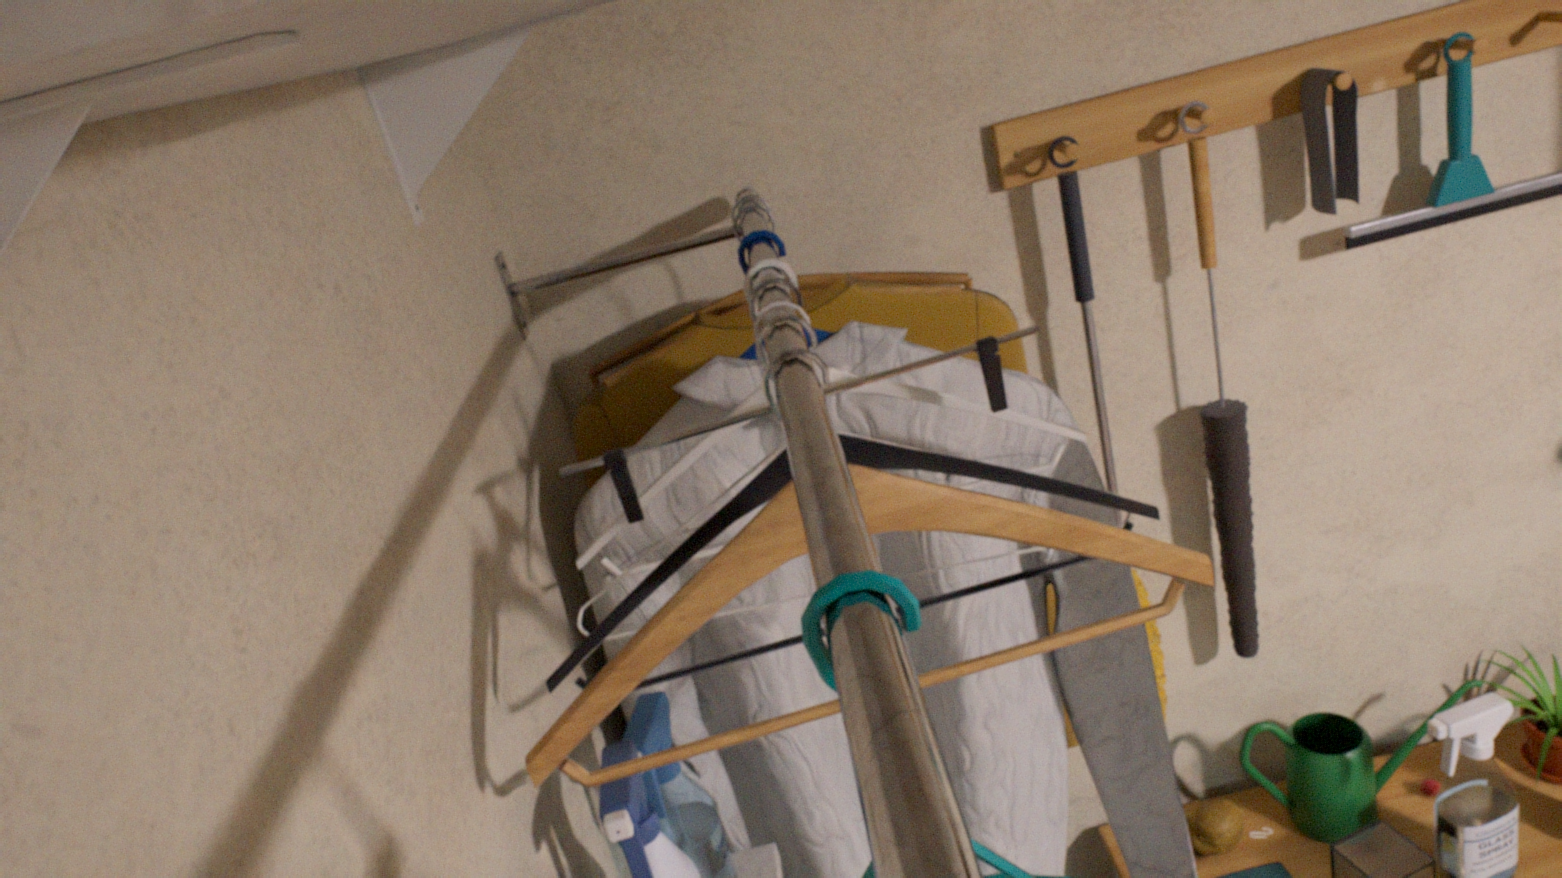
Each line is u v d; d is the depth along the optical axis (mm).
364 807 545
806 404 533
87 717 370
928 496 638
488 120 1130
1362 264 1262
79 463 399
